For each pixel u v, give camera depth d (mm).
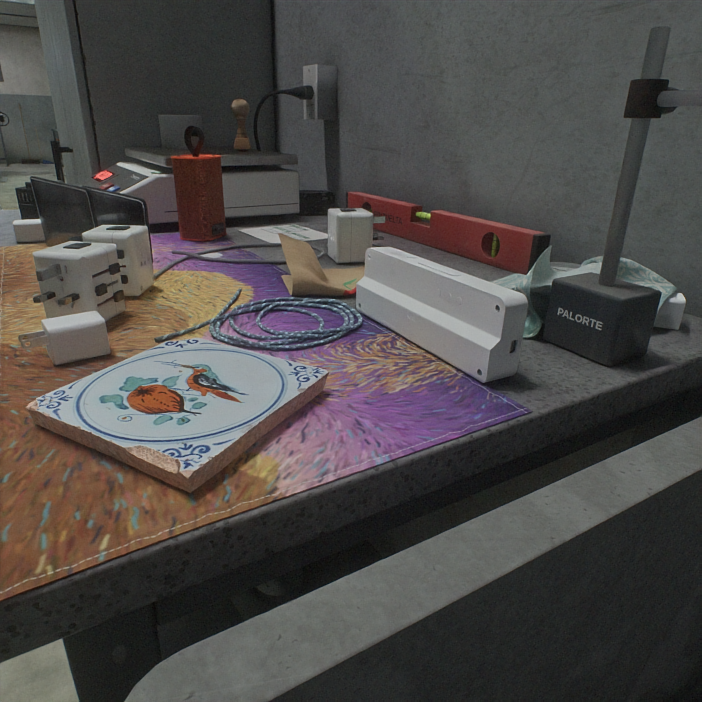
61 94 1371
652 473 314
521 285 441
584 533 270
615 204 394
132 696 187
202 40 1135
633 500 291
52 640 214
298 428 313
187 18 1107
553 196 644
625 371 399
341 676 205
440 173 810
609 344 398
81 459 280
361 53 928
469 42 713
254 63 1204
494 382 377
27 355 401
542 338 457
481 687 270
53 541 226
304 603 224
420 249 774
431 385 368
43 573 210
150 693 188
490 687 276
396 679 226
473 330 377
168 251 725
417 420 324
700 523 354
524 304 358
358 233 672
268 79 1232
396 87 863
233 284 586
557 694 328
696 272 519
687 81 495
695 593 403
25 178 9646
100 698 261
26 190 877
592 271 464
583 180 605
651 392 403
